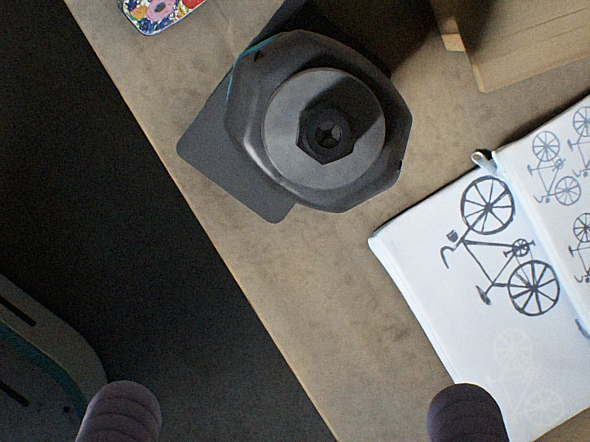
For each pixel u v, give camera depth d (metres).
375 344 0.624
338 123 0.319
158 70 0.584
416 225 0.600
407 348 0.626
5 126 1.420
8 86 1.409
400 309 0.620
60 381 1.229
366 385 0.629
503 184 0.599
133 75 0.583
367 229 0.609
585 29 0.431
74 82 1.414
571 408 0.626
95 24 0.576
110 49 0.580
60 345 1.299
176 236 1.466
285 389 1.521
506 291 0.613
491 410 0.204
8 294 1.321
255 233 0.606
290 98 0.334
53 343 1.288
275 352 1.509
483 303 0.611
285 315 0.617
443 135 0.600
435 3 0.567
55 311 1.385
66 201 1.447
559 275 0.606
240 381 1.515
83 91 1.417
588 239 0.603
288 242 0.608
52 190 1.443
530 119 0.601
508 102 0.598
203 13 0.579
